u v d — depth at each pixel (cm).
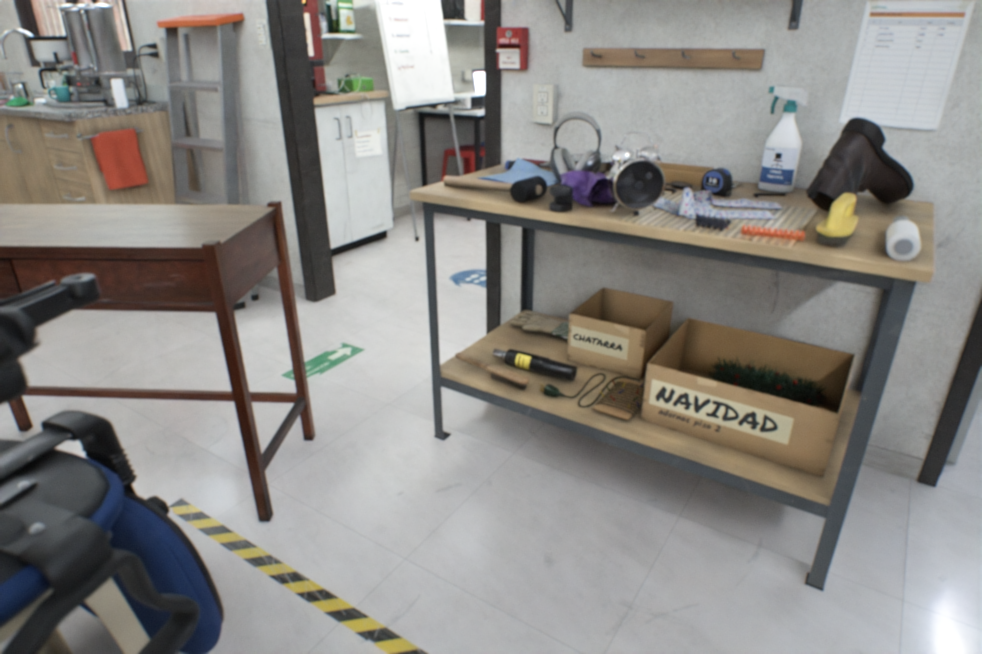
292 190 283.2
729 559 151.8
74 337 269.3
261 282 323.2
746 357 176.1
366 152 365.4
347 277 336.3
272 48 258.5
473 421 208.1
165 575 106.2
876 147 134.9
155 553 105.9
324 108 332.5
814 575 142.4
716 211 140.2
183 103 307.9
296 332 182.1
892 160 139.7
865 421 124.1
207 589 114.1
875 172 139.5
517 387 179.2
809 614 136.9
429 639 131.9
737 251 123.5
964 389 162.7
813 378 167.8
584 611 138.3
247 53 269.9
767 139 160.3
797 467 143.9
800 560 151.3
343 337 267.9
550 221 144.7
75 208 166.9
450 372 187.5
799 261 117.7
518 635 132.7
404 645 130.6
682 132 180.8
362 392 225.7
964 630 132.5
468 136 502.3
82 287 93.6
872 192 148.9
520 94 205.1
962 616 135.8
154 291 140.2
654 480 179.5
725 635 132.3
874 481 178.2
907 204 149.5
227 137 270.0
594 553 154.0
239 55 273.2
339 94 344.8
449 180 168.0
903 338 167.6
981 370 172.2
